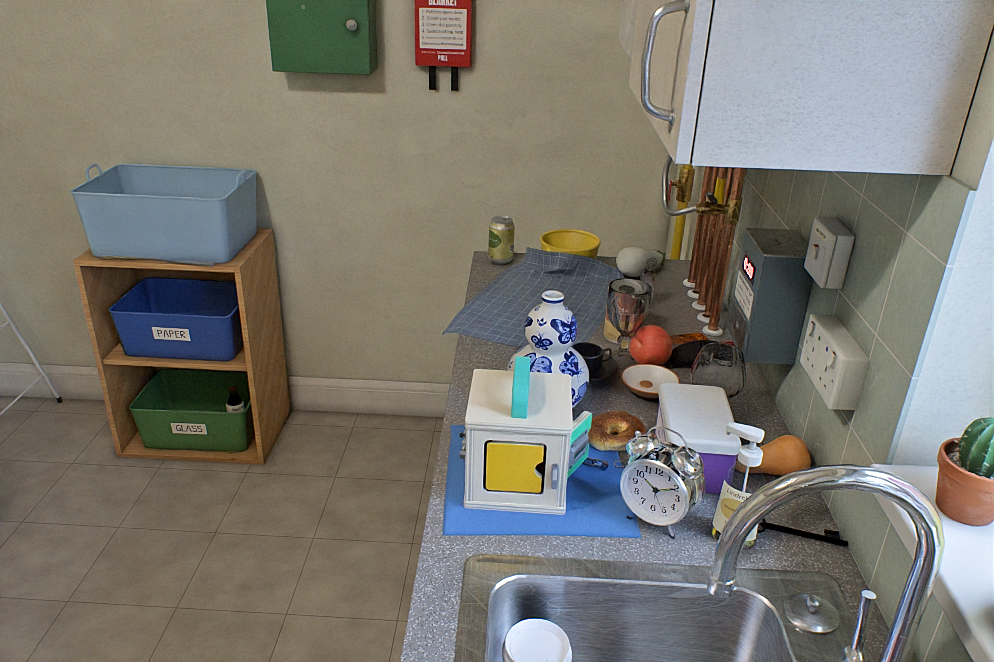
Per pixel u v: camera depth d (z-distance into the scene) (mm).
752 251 1390
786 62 894
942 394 1004
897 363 1035
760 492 742
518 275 2018
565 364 1379
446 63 2471
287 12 2348
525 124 2584
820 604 1023
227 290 2821
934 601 921
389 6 2445
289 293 2902
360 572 2345
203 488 2670
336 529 2507
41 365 3090
